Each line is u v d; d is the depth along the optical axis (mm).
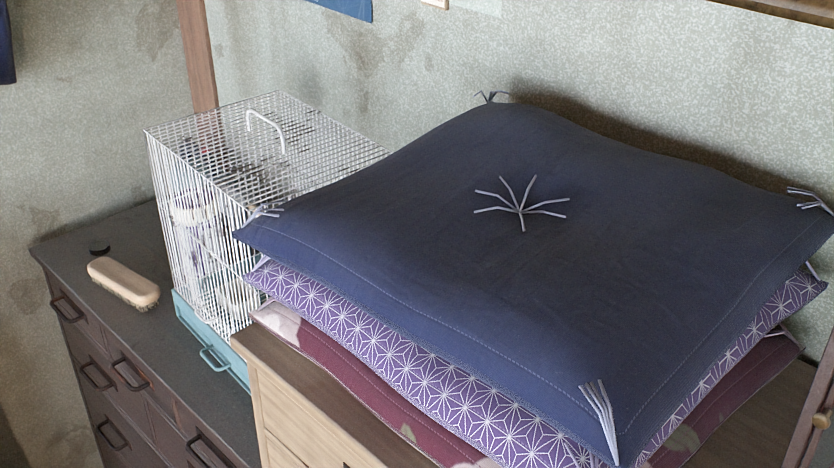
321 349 851
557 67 1021
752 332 761
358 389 808
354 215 788
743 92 853
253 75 1576
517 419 654
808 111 810
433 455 740
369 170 880
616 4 924
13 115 1522
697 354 631
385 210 795
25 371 1759
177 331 1382
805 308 897
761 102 843
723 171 906
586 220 777
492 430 658
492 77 1110
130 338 1365
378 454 785
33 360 1762
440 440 738
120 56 1628
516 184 835
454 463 725
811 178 835
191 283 1285
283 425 951
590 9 952
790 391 863
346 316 782
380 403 788
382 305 705
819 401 610
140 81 1681
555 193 821
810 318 897
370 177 863
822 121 804
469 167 863
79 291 1478
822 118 803
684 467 773
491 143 901
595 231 755
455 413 682
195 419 1222
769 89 831
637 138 974
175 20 1683
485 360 637
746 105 856
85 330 1568
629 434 567
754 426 819
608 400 565
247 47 1552
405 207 798
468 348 648
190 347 1346
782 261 726
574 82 1011
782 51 806
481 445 665
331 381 873
